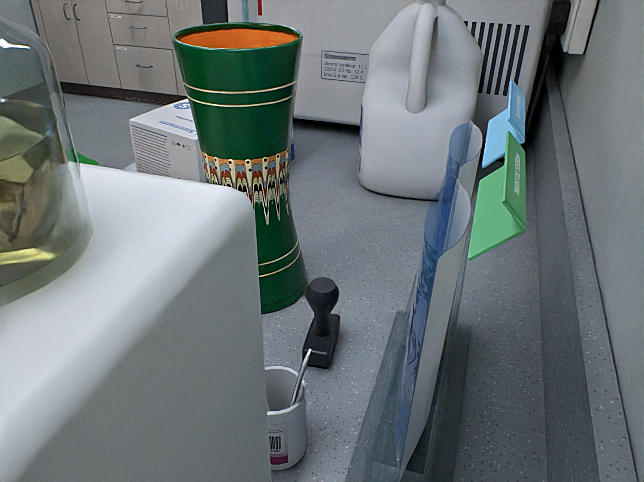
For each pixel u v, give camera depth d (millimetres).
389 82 706
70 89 4019
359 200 735
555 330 448
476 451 401
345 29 831
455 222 323
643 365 296
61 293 131
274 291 526
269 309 530
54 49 3816
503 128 359
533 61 776
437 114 671
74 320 123
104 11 3550
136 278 137
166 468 152
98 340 120
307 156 858
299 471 385
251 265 188
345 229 669
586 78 633
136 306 131
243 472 219
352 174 804
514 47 773
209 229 162
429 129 679
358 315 531
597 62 583
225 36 486
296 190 757
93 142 3236
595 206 474
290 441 372
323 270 595
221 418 186
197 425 168
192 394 160
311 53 866
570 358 379
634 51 436
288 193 515
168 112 743
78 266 141
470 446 405
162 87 3713
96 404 116
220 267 164
